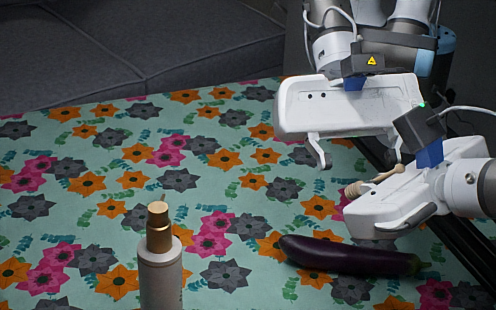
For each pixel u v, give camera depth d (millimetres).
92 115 1383
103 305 965
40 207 1137
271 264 1046
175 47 2180
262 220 1132
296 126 866
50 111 1390
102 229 1098
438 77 1165
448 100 2415
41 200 1153
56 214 1124
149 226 824
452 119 2516
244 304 977
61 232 1088
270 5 3817
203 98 1457
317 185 1217
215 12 2380
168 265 839
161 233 823
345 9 927
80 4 2435
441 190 763
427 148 744
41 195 1164
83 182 1198
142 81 2062
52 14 2444
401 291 1010
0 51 2067
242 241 1087
